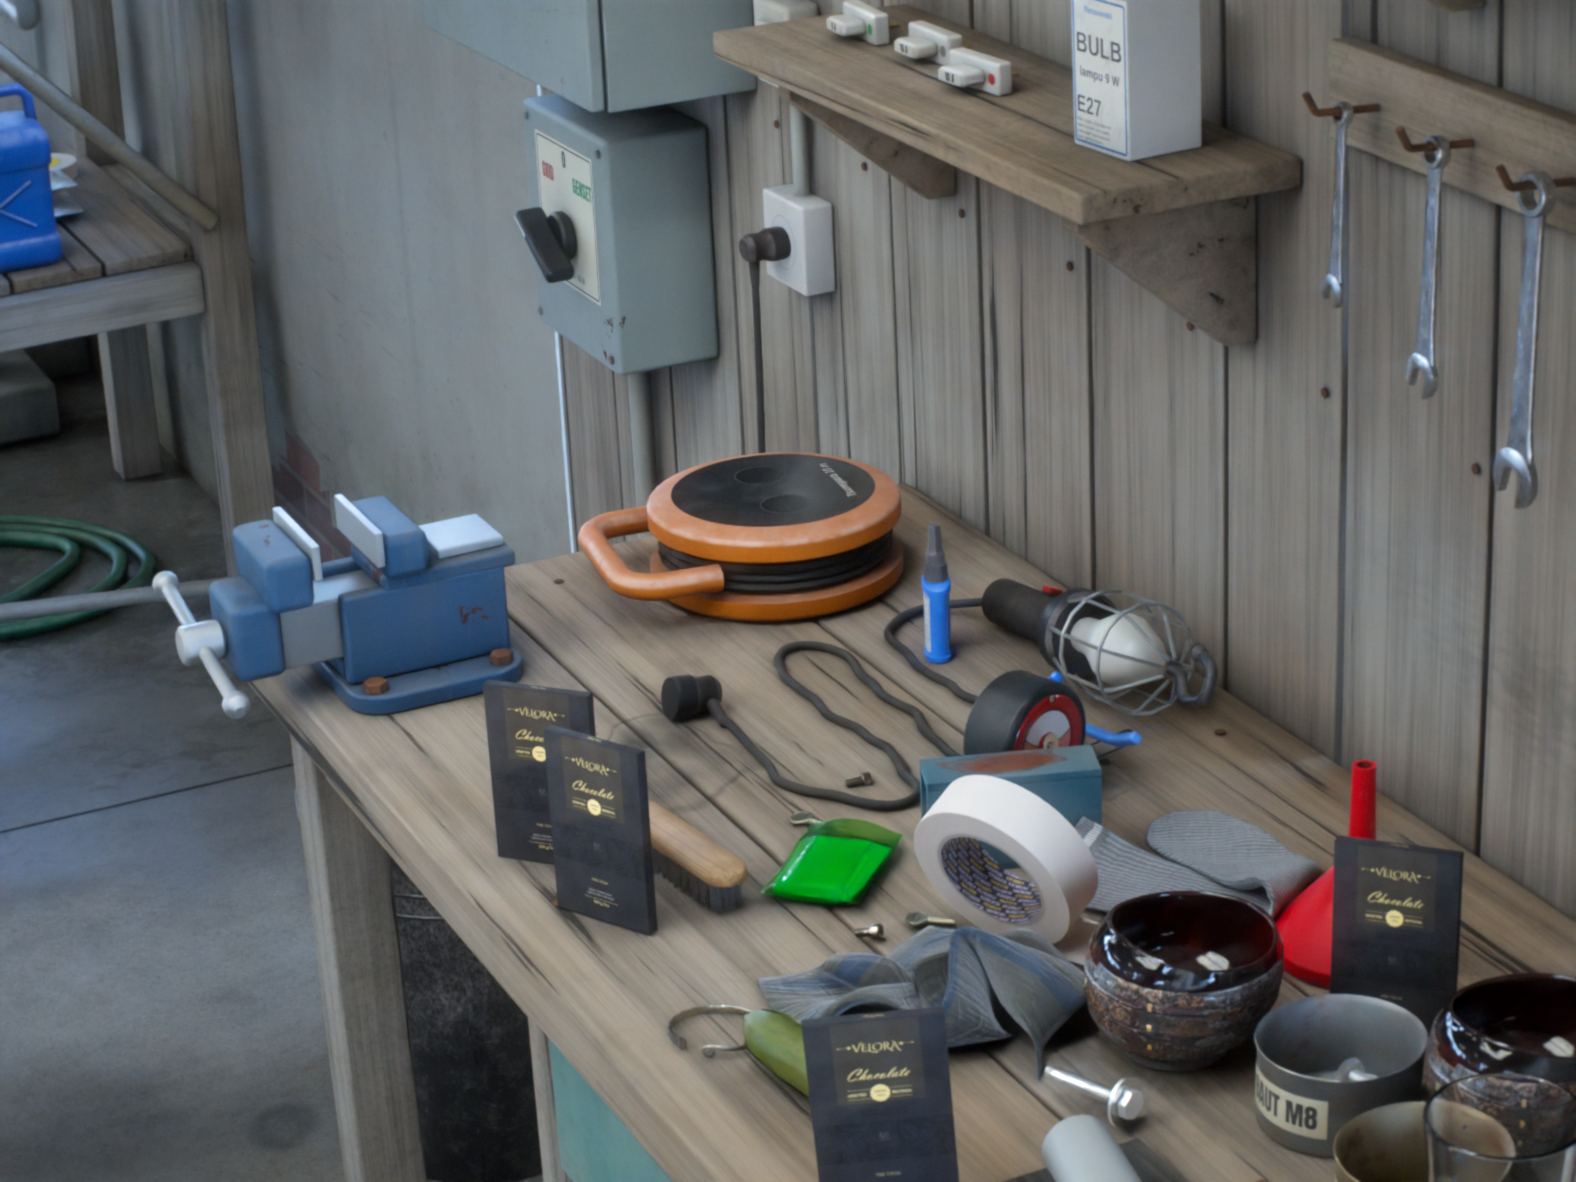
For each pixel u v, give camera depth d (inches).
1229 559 99.89
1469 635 89.04
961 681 102.81
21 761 181.71
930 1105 74.21
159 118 210.98
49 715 187.26
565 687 103.71
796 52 105.34
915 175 110.04
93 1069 150.46
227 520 197.65
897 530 114.58
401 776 98.36
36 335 188.02
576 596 110.49
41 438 231.07
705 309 131.25
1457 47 83.78
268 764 179.96
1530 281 79.53
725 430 133.52
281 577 100.33
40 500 219.58
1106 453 105.48
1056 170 91.17
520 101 149.54
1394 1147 75.02
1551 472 84.08
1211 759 96.87
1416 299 88.00
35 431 230.37
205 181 188.75
